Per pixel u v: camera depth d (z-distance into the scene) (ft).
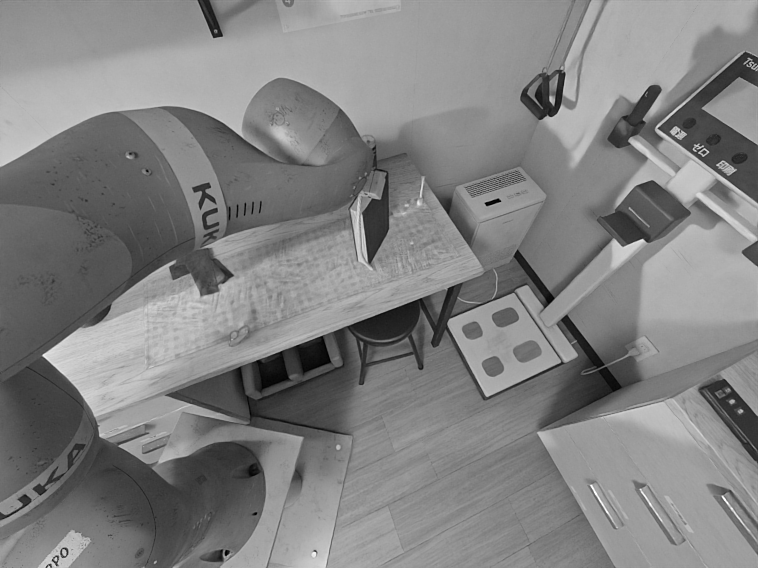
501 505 3.968
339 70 2.813
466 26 2.930
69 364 2.541
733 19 2.299
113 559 1.211
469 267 2.993
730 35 2.342
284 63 2.604
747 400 2.125
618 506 3.070
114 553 1.216
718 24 2.381
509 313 5.086
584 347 4.944
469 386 4.711
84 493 1.266
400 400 4.617
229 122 2.805
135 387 2.448
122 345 2.621
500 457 4.238
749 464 1.934
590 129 3.653
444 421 4.469
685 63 2.647
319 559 3.680
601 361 4.701
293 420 4.487
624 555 3.240
